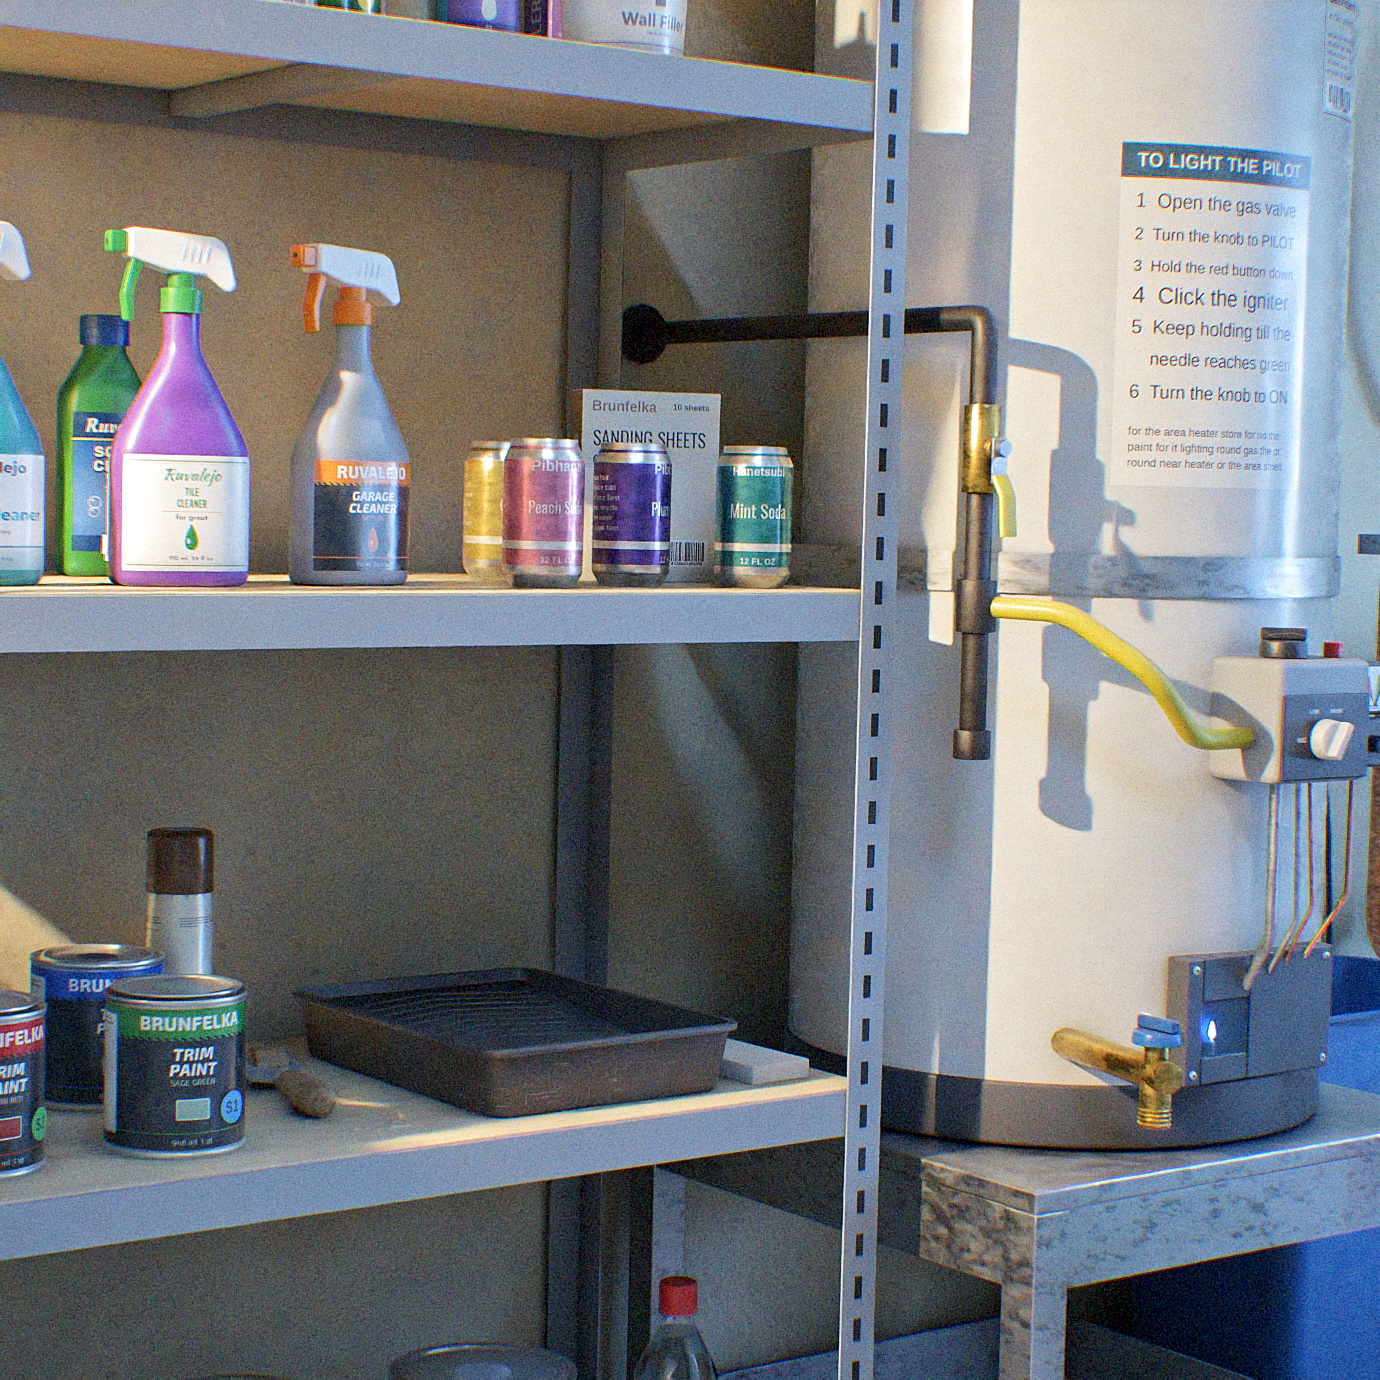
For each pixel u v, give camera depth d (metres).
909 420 2.591
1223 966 2.572
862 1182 2.499
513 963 2.817
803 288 2.972
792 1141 2.451
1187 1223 2.541
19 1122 2.093
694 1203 2.973
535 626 2.257
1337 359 2.669
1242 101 2.534
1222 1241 2.570
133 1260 2.594
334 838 2.687
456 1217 2.799
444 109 2.597
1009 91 2.525
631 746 2.883
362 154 2.652
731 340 2.726
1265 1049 2.614
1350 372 3.484
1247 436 2.563
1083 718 2.547
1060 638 2.544
